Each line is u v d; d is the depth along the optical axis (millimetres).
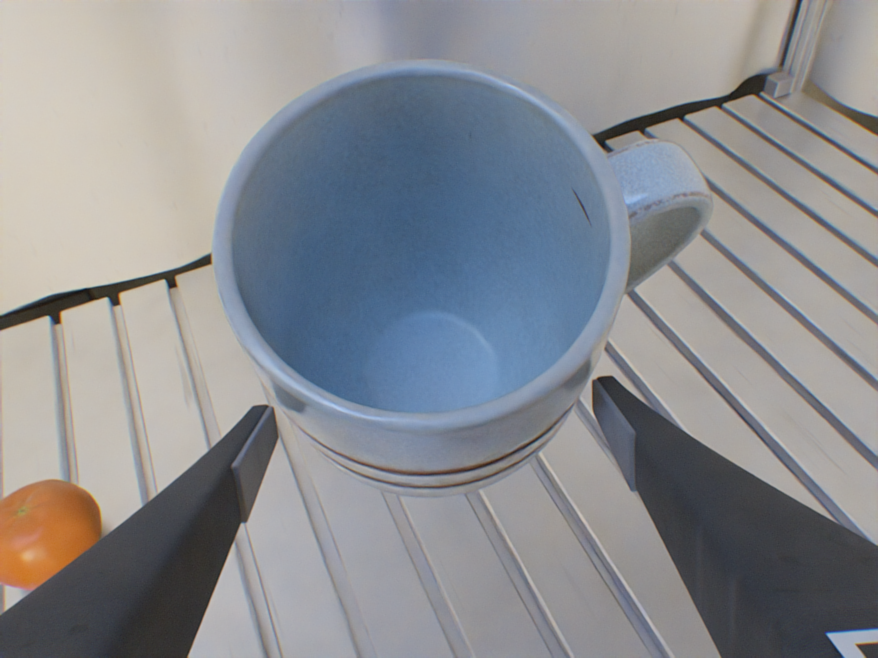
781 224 627
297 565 438
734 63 754
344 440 139
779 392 504
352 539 448
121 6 493
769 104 770
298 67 568
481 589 421
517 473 473
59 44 488
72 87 510
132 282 739
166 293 615
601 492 459
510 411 126
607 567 434
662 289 581
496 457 152
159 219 600
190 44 533
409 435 127
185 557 102
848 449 470
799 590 79
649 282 588
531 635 401
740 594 84
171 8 513
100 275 621
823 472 459
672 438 121
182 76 546
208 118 574
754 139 717
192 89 556
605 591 416
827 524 92
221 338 574
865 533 431
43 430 522
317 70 582
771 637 77
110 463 498
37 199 563
